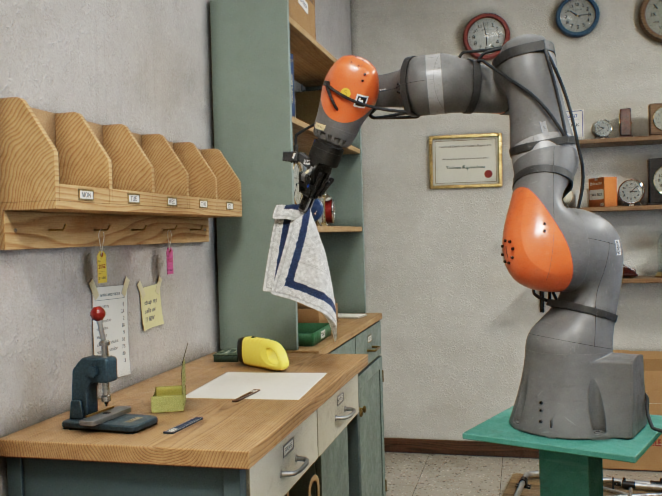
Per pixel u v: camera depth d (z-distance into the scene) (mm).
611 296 1508
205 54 2289
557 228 1483
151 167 1671
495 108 1736
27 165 1336
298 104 3067
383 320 4300
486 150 4137
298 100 3067
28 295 1442
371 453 3000
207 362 2082
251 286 2286
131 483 1292
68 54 1590
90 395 1406
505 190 4120
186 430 1353
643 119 3941
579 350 1478
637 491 3498
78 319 1602
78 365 1400
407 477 3845
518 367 4120
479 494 3570
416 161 4237
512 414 1574
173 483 1273
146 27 1928
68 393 1560
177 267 2068
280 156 2256
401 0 4241
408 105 1717
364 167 4311
